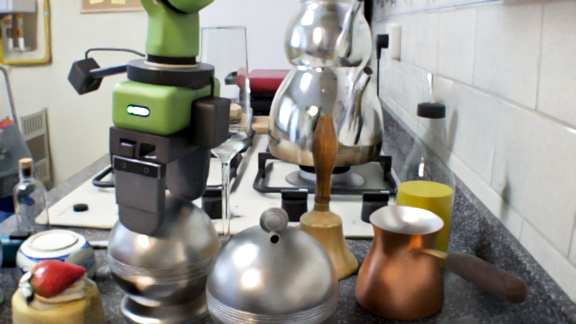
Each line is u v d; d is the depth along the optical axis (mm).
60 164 2912
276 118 783
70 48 2745
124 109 377
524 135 480
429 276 444
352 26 699
